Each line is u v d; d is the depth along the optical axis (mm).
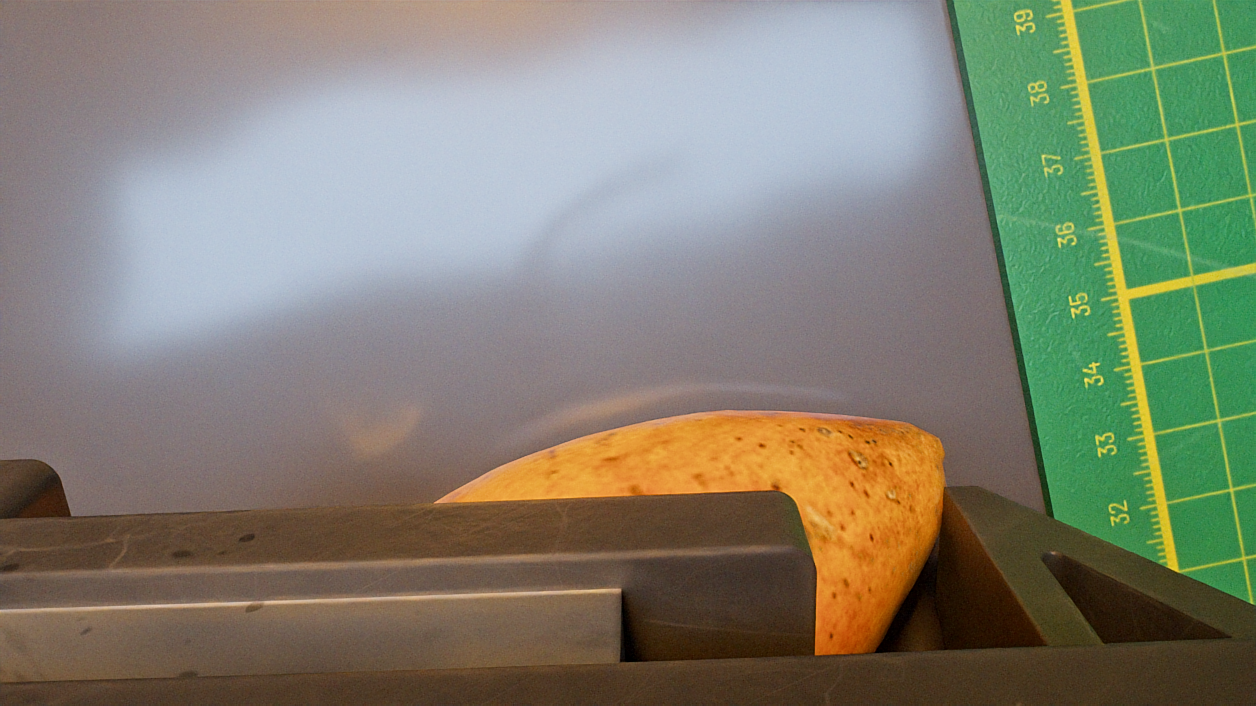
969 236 141
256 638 58
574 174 142
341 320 144
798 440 112
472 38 142
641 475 106
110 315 145
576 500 66
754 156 141
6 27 144
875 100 141
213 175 144
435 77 142
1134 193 137
